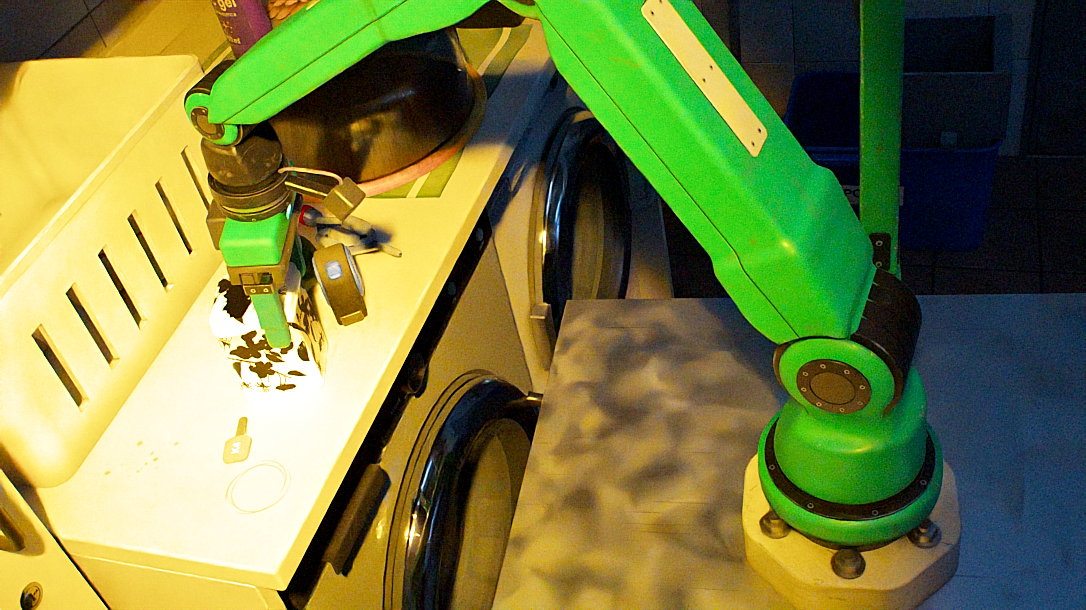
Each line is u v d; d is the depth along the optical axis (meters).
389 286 1.159
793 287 0.700
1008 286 2.239
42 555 0.946
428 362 1.324
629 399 1.073
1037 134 2.486
